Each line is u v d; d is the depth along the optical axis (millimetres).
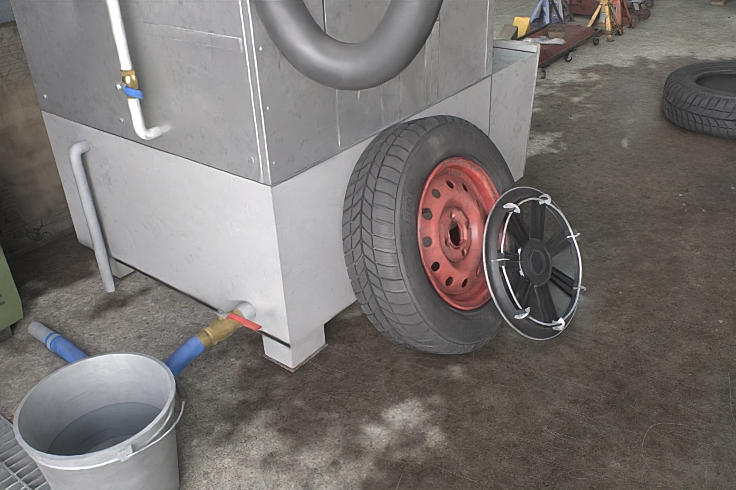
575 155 2811
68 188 2036
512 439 1511
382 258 1473
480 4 1879
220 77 1392
